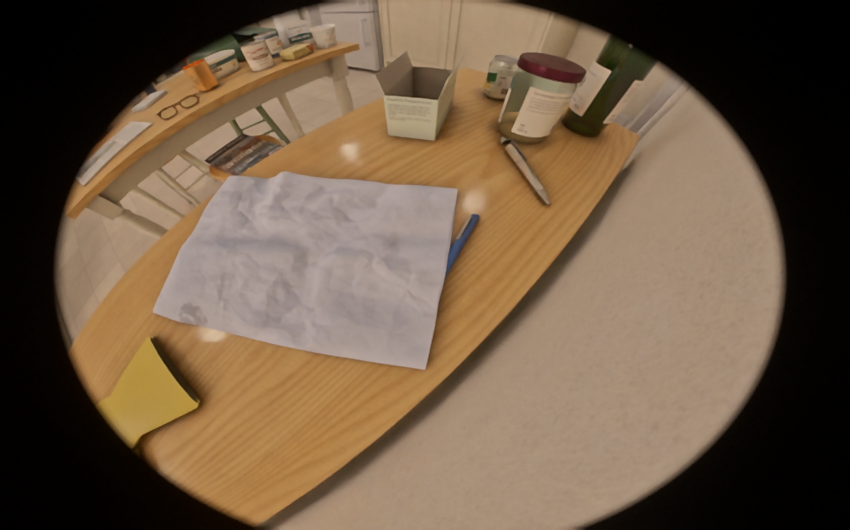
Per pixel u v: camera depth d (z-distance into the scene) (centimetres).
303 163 30.2
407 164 30.0
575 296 18.7
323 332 21.9
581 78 19.9
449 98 30.6
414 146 31.2
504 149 31.3
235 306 22.6
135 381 18.4
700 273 7.8
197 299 22.3
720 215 8.4
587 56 114.3
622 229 20.4
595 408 7.6
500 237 26.4
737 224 7.0
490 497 6.8
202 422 18.9
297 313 23.1
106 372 19.8
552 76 19.8
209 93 49.5
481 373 21.8
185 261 23.7
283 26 48.4
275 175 29.5
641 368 7.3
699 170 12.6
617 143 33.3
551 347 15.1
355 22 121.9
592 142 32.9
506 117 34.3
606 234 23.7
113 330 21.8
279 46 53.8
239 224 26.6
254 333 22.3
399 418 20.1
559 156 31.2
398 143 31.4
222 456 17.7
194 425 18.7
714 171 10.6
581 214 27.7
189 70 39.7
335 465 18.2
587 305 15.6
